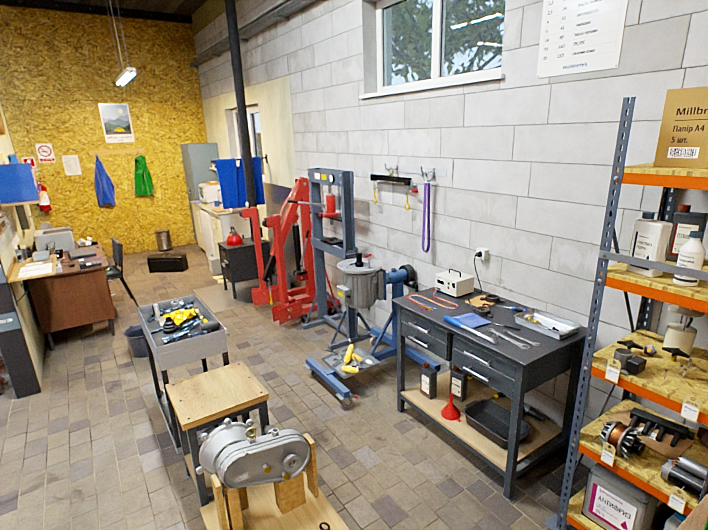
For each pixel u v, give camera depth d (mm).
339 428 2898
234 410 2158
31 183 3721
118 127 6912
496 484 2402
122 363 3832
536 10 2216
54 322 4035
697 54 1707
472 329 2295
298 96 4534
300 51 4311
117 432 2933
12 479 2553
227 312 4854
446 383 3050
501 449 2410
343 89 3815
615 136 2021
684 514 1710
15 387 3323
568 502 2037
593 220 2187
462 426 2606
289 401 3209
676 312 1784
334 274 4662
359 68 3561
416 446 2712
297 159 4853
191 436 2073
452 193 2966
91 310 4182
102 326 4601
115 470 2597
